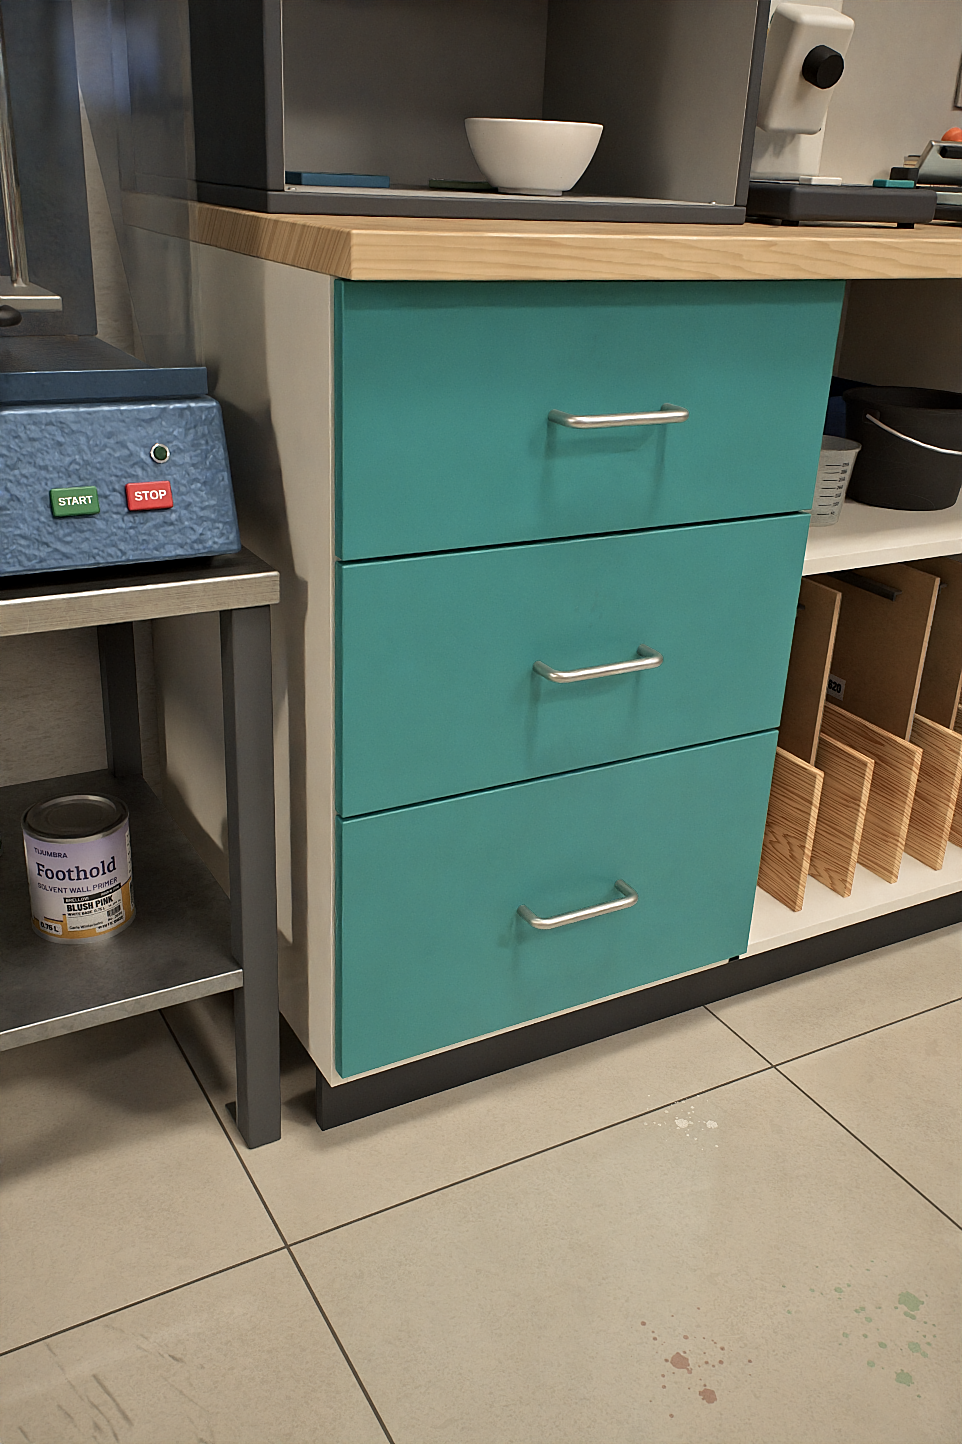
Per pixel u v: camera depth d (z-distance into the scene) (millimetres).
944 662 1743
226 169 1176
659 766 1347
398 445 1065
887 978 1696
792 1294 1213
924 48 1890
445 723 1191
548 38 1572
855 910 1639
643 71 1429
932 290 1849
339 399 1032
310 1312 1169
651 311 1138
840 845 1655
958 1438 1086
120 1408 1075
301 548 1147
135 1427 1060
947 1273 1246
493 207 1207
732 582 1303
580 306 1102
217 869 1552
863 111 1877
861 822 1626
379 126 1515
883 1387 1127
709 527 1261
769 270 1148
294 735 1241
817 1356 1152
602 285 1105
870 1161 1381
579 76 1530
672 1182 1337
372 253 964
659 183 1435
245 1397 1088
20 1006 1199
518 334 1082
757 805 1444
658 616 1271
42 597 1029
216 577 1097
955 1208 1325
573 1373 1123
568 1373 1123
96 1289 1183
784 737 1674
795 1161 1375
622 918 1403
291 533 1163
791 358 1235
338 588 1096
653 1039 1554
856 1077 1507
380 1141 1373
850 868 1649
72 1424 1060
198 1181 1309
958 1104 1473
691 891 1442
